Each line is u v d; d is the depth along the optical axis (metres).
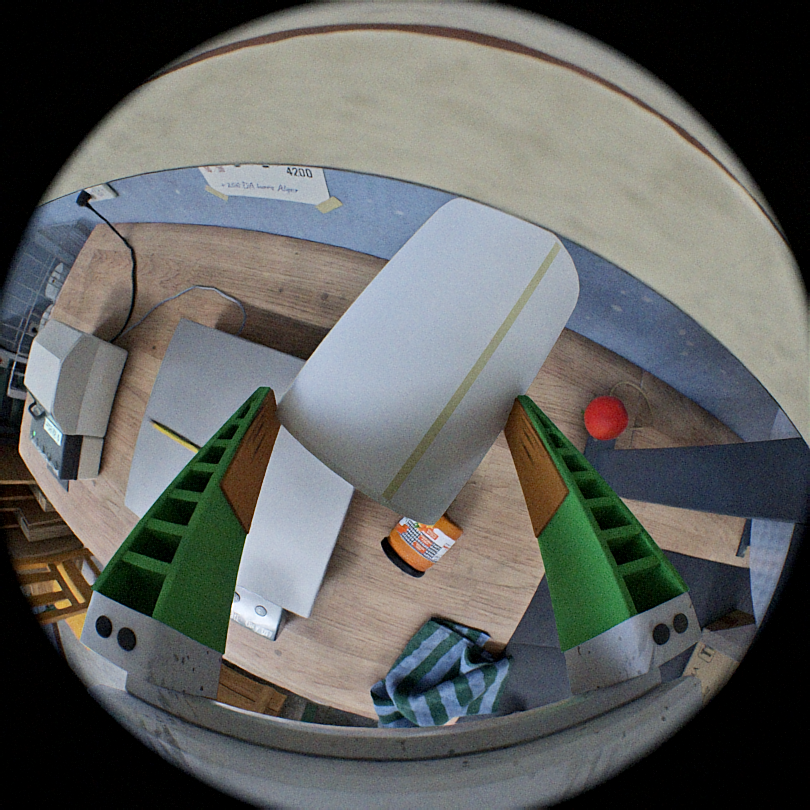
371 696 0.329
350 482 0.081
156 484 0.331
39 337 0.277
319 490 0.333
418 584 0.383
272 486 0.333
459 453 0.091
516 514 0.394
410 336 0.085
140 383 0.415
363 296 0.100
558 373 0.416
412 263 0.093
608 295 0.314
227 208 0.390
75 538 1.111
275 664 0.363
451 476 0.093
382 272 0.102
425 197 0.287
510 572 0.384
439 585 0.383
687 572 0.373
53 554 0.878
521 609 0.377
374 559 0.387
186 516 0.060
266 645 0.367
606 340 0.408
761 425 0.322
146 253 0.447
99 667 1.061
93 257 0.454
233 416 0.081
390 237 0.383
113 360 0.381
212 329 0.356
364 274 0.432
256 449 0.082
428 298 0.087
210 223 0.447
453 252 0.089
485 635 0.366
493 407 0.093
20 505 0.738
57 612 0.525
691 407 0.411
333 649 0.369
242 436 0.075
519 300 0.088
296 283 0.431
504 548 0.388
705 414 0.410
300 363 0.349
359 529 0.392
